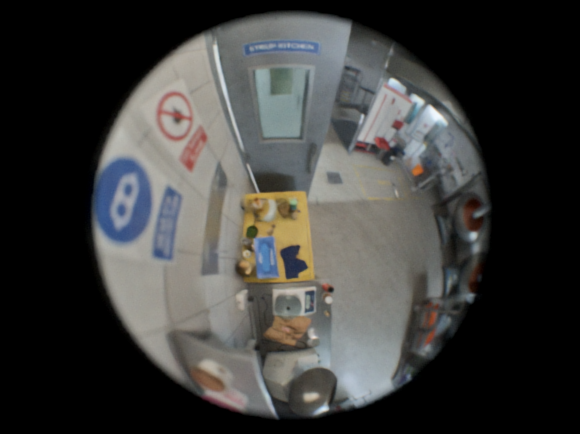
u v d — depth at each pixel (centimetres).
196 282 28.3
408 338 92.8
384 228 181.2
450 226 148.3
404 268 154.8
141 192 12.0
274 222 84.3
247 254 76.2
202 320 24.2
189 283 24.9
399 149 254.3
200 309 25.6
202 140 32.5
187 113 20.5
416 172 200.9
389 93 90.5
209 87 25.3
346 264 161.1
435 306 80.3
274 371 35.8
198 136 29.7
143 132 8.7
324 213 187.2
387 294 140.8
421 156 270.6
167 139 16.7
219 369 8.8
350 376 77.5
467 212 86.4
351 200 197.0
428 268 149.4
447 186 193.4
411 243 171.2
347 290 147.6
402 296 135.9
